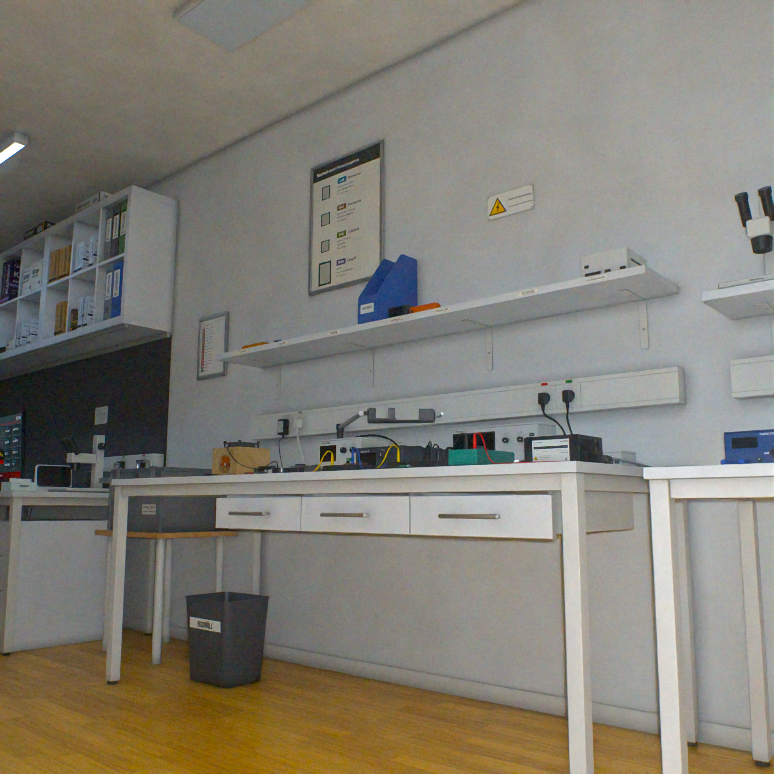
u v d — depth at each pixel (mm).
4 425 4755
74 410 4776
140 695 2654
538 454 2013
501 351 2727
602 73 2591
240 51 3166
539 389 2536
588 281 2224
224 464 3243
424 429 2916
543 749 2072
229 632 2785
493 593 2627
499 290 2765
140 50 3153
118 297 4014
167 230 4203
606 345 2462
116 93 3486
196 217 4138
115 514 2918
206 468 3800
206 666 2836
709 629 2145
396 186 3170
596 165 2564
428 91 3116
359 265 3249
